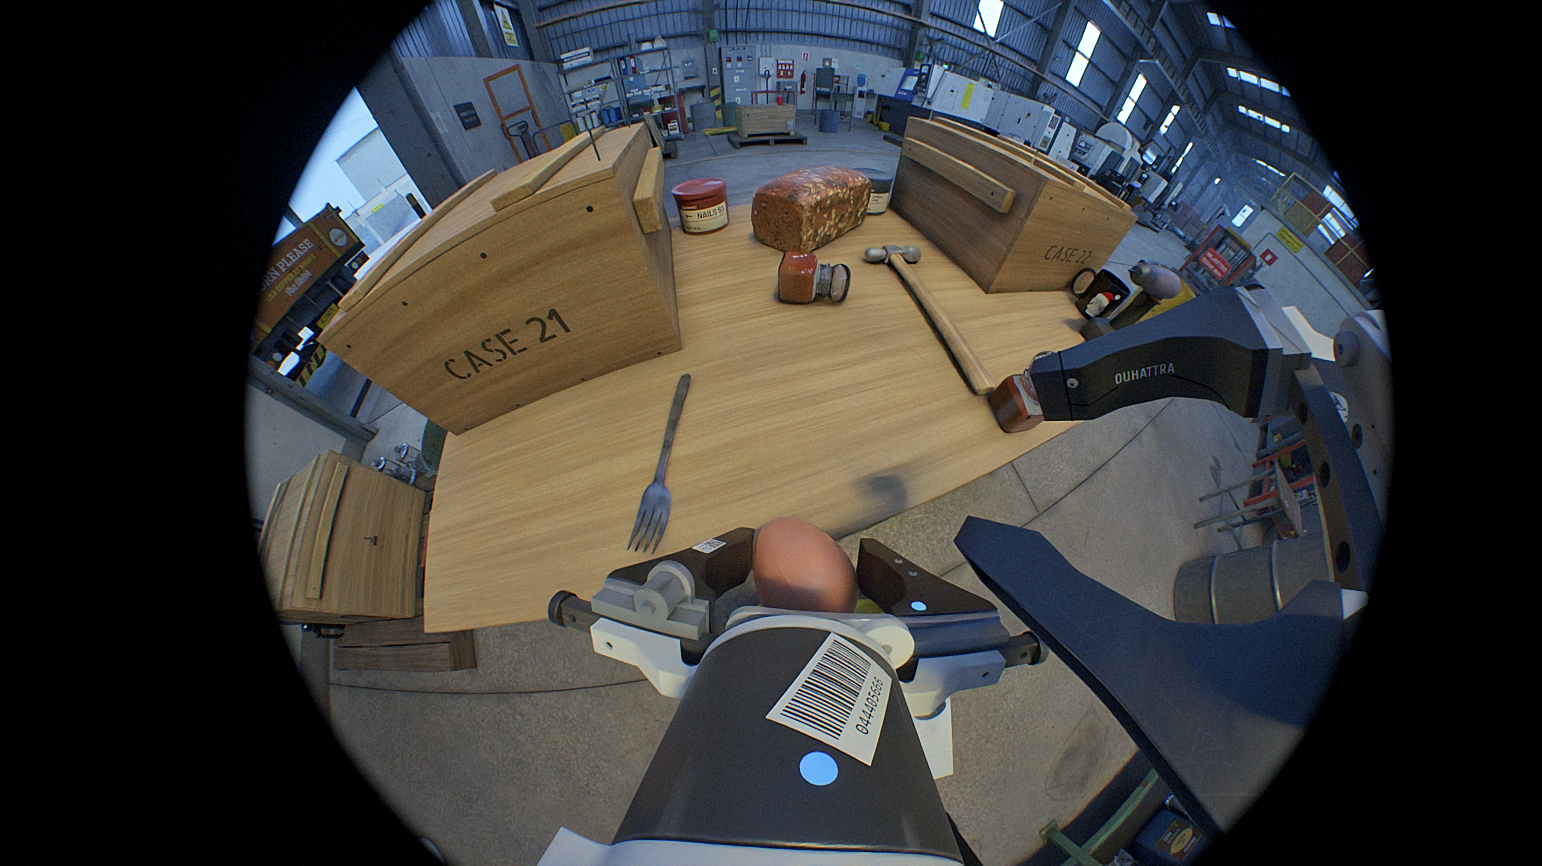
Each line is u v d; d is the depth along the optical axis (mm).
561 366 285
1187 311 54
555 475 261
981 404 345
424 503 668
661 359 345
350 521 319
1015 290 483
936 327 393
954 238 491
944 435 319
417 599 489
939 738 325
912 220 583
